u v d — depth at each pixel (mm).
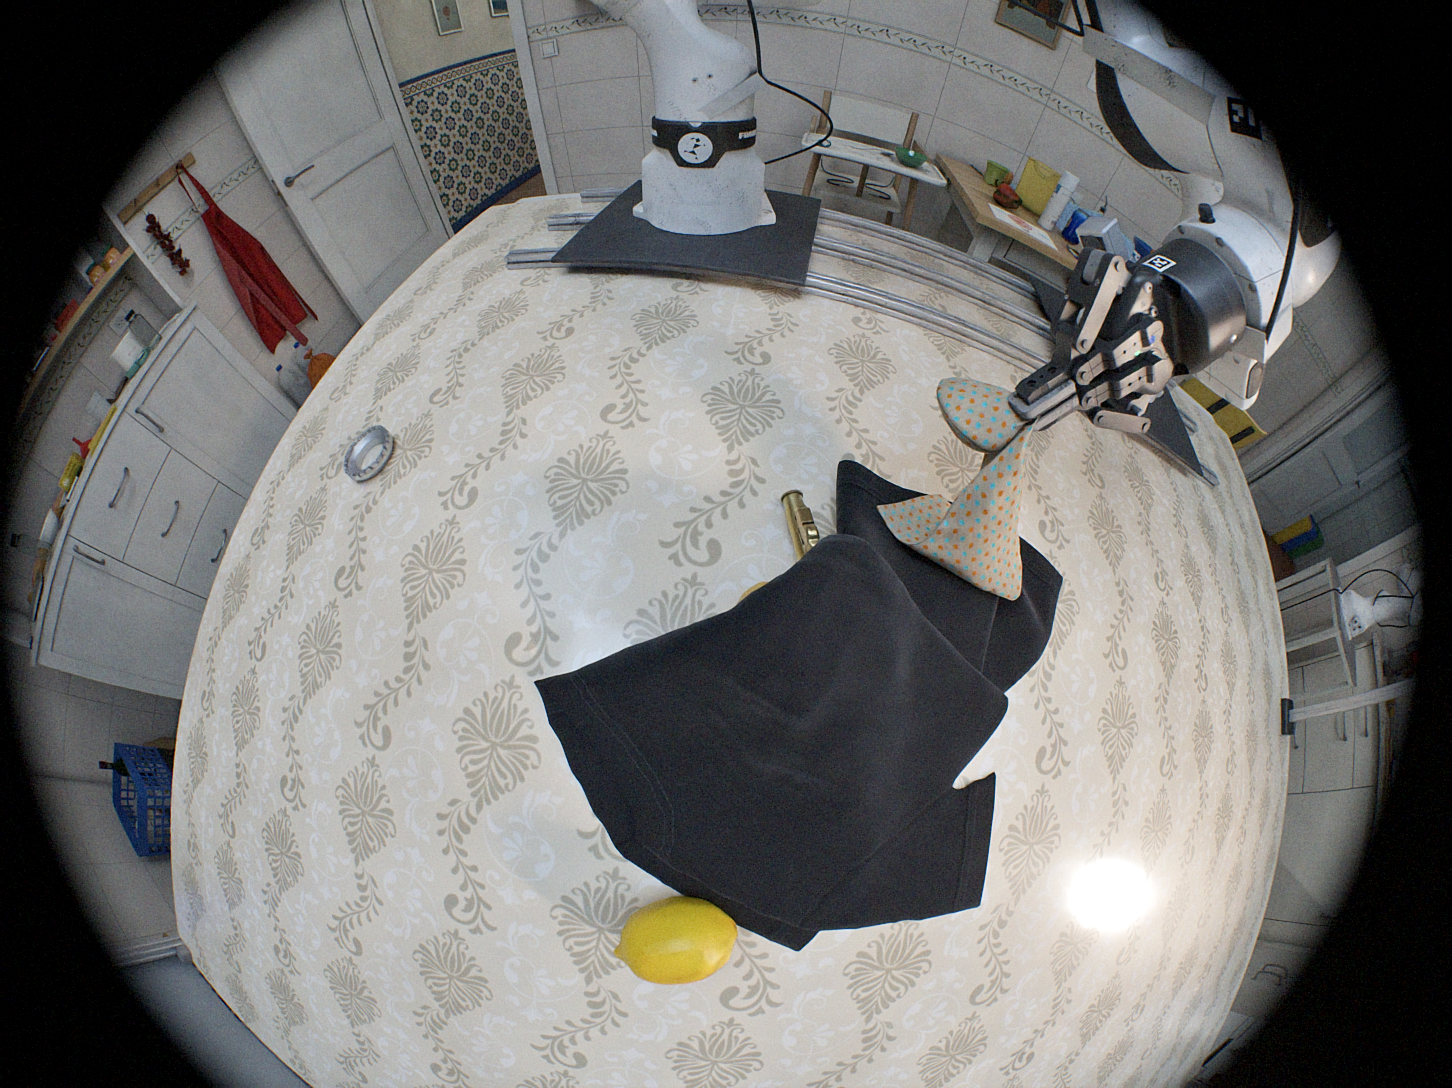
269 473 307
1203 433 387
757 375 336
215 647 237
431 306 390
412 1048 134
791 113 972
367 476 290
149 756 547
